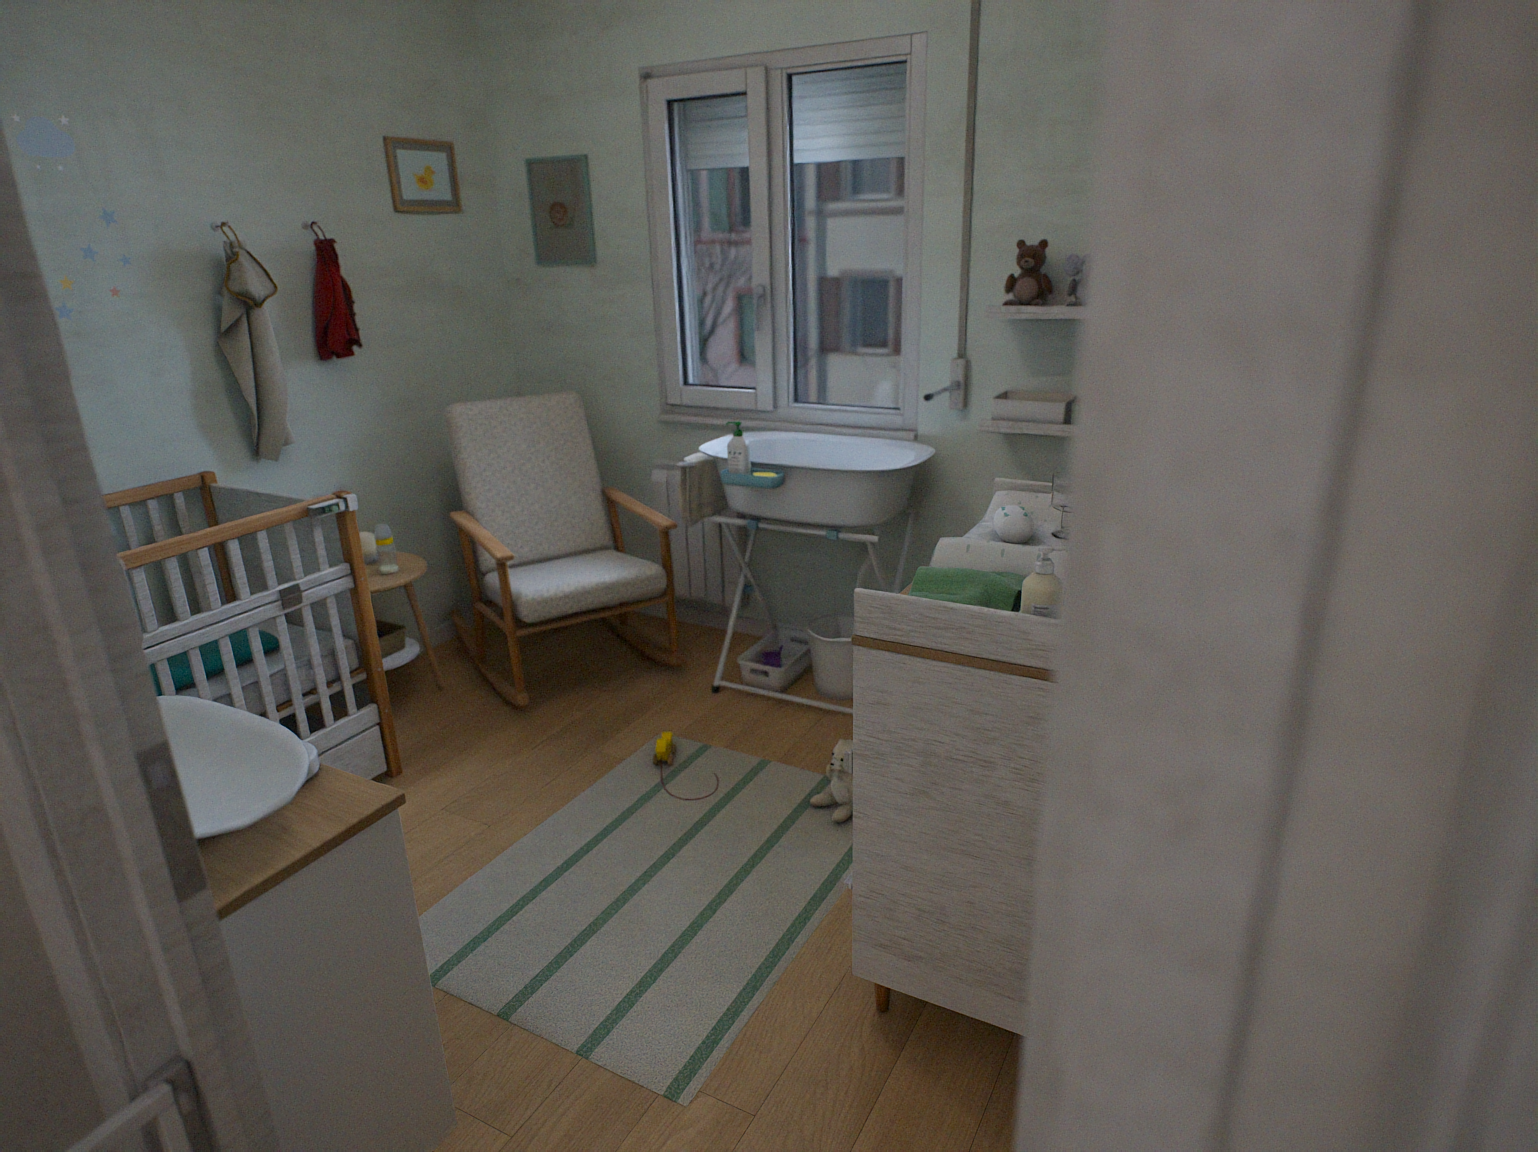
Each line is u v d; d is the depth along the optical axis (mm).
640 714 3380
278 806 1331
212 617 2433
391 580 3212
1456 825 317
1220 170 297
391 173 3480
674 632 3559
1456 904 300
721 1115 1835
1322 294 294
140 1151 1077
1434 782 333
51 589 878
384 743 2979
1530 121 268
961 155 3044
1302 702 346
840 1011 2072
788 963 2208
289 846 1364
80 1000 1015
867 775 1838
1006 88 2922
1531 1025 267
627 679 3649
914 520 3360
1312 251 292
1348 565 325
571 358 4034
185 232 2897
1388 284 295
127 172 2735
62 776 932
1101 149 432
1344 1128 390
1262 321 304
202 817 1322
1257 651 336
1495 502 300
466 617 4127
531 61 3677
